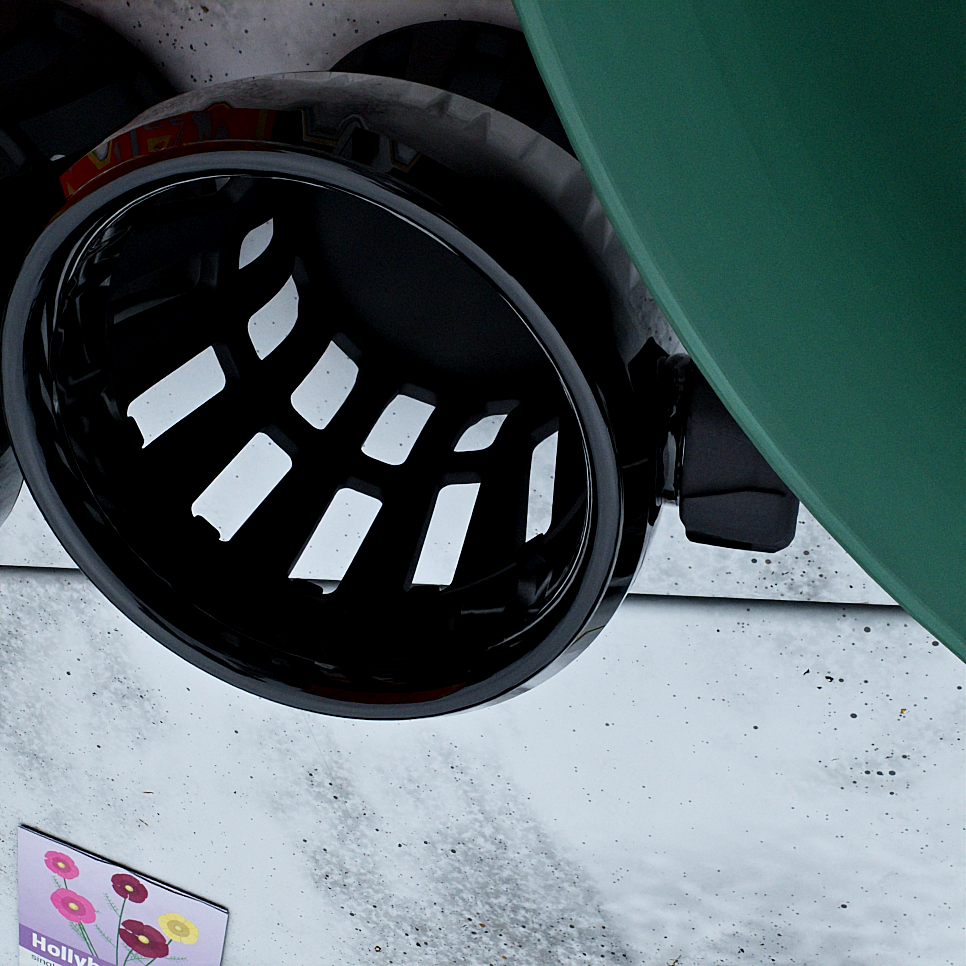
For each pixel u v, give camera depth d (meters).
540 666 0.186
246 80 0.165
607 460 0.163
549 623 0.183
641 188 0.098
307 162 0.153
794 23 0.105
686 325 0.102
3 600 0.375
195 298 0.223
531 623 0.188
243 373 0.236
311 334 0.256
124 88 0.267
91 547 0.201
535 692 0.331
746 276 0.103
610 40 0.095
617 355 0.160
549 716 0.334
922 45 0.132
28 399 0.188
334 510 0.318
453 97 0.167
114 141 0.164
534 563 0.209
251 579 0.220
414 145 0.153
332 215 0.268
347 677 0.205
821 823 0.326
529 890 0.374
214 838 0.407
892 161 0.114
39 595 0.369
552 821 0.355
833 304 0.106
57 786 0.417
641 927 0.368
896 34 0.126
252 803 0.391
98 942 0.457
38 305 0.178
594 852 0.357
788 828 0.330
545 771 0.345
